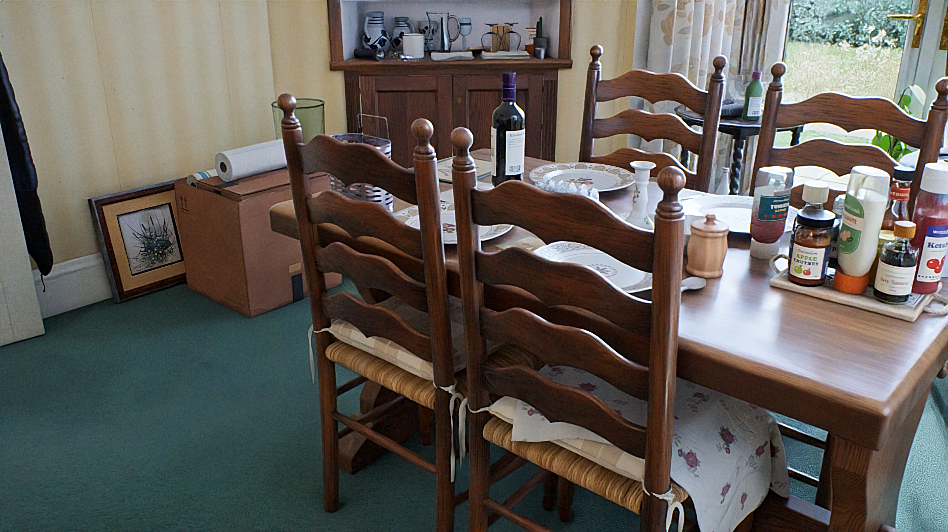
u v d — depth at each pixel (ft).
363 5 12.568
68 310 10.369
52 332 9.794
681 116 11.266
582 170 7.014
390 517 6.635
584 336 4.233
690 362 4.103
